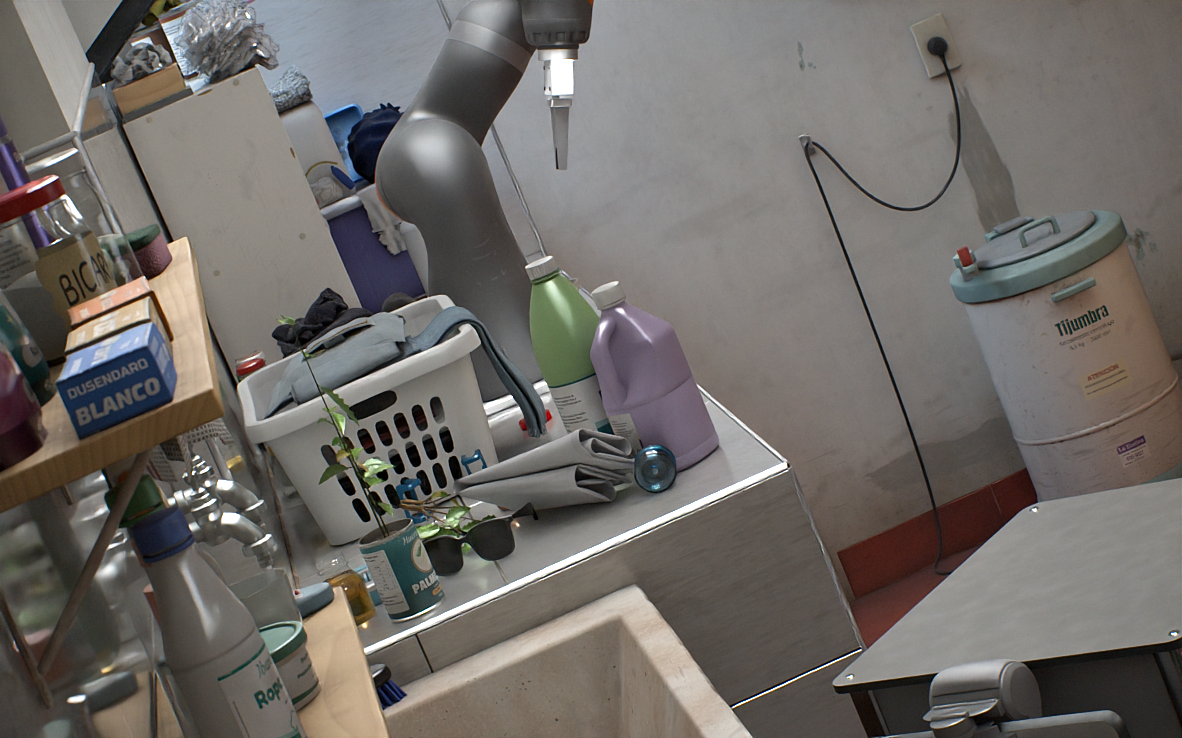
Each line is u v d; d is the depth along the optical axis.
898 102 6.453
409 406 4.489
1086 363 6.132
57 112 3.781
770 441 6.518
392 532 4.012
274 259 5.433
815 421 6.526
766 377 6.497
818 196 6.457
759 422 6.509
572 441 4.069
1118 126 6.528
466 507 4.210
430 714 3.846
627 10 6.345
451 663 3.947
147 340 1.807
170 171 5.386
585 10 4.697
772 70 6.405
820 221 6.466
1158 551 3.266
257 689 2.001
